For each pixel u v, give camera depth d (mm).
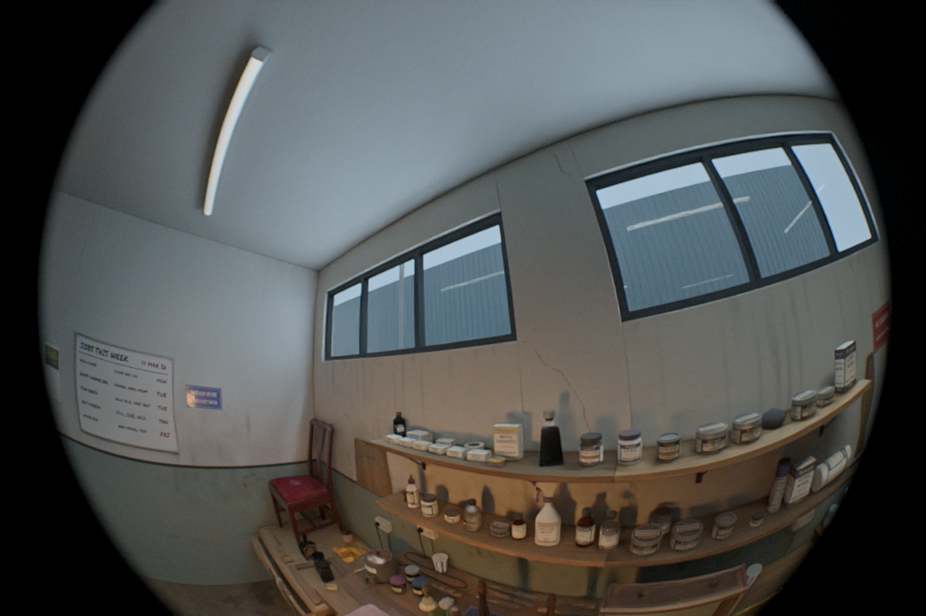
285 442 1598
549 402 869
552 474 613
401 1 408
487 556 823
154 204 786
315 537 1205
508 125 950
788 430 234
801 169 304
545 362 910
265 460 1400
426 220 1443
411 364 1301
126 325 682
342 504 1504
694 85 546
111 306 565
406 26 501
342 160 1050
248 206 1186
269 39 386
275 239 1605
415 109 845
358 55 572
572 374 843
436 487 1065
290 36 413
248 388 1480
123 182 457
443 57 633
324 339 1978
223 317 1424
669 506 508
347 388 1625
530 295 997
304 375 1920
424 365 1247
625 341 757
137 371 705
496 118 914
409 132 957
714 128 583
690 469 392
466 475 992
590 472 569
